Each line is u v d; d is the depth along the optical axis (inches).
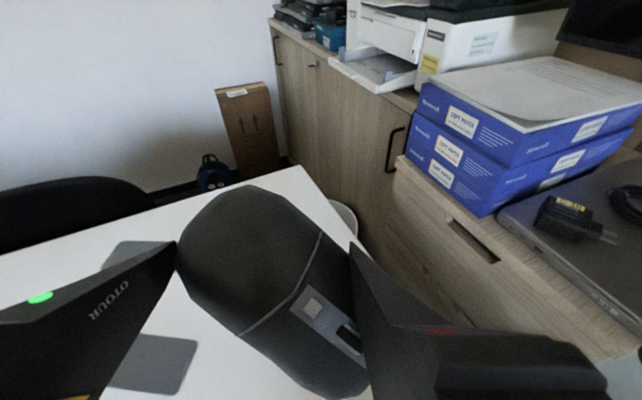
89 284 3.43
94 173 58.53
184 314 16.04
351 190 43.35
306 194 23.52
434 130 19.24
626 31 14.66
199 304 4.28
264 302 3.96
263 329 4.00
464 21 19.42
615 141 18.32
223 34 52.90
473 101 16.36
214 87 58.06
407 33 23.33
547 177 18.15
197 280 4.06
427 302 26.61
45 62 44.90
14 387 2.63
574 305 13.69
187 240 4.34
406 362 2.34
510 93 16.94
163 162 63.36
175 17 48.32
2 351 2.53
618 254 14.71
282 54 56.28
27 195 20.61
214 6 49.67
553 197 16.29
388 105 27.85
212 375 13.72
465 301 21.37
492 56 22.78
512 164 15.01
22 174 53.14
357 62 30.25
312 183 24.59
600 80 18.18
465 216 18.39
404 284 29.83
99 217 22.64
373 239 41.50
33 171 53.60
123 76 50.37
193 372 13.84
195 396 13.10
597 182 19.00
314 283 4.17
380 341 3.05
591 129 16.38
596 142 17.28
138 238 20.32
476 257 18.85
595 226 15.03
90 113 51.71
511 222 16.88
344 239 19.86
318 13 38.94
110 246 19.83
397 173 24.43
